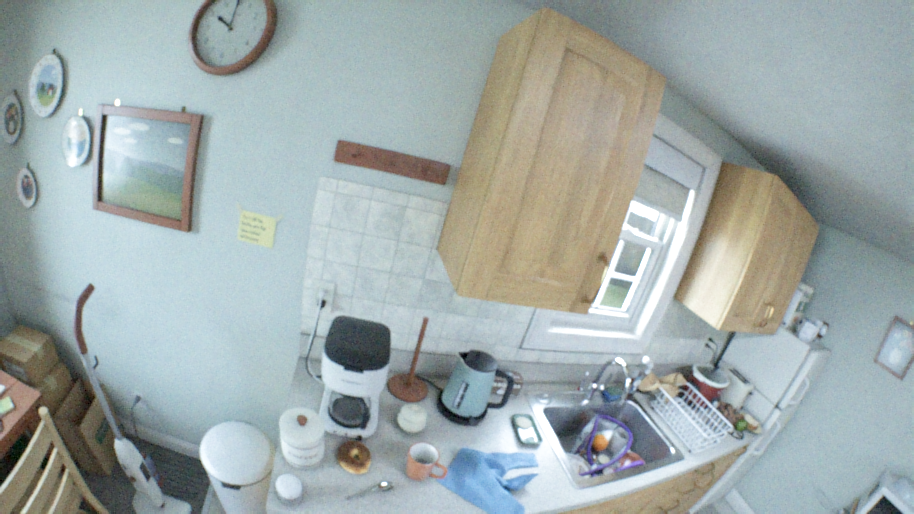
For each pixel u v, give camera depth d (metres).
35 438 0.290
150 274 0.867
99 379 0.920
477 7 0.831
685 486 1.208
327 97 0.846
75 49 0.474
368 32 0.799
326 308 1.064
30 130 0.487
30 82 0.410
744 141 1.152
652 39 0.754
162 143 0.734
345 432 0.837
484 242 0.765
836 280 1.374
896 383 0.786
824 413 1.234
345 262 1.031
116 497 0.717
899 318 0.853
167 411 1.072
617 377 1.522
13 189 0.516
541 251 0.807
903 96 0.236
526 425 1.098
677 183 1.247
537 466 0.932
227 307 0.991
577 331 1.362
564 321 1.406
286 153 0.875
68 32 0.432
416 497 0.729
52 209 0.634
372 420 0.913
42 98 0.468
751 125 0.945
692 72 0.829
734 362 1.648
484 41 0.879
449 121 0.953
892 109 0.290
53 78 0.464
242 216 0.902
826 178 0.882
